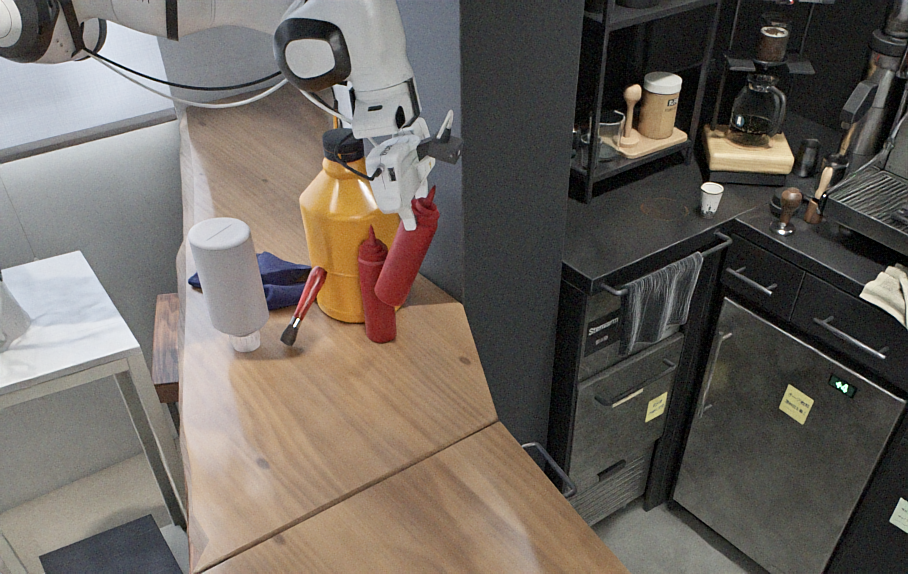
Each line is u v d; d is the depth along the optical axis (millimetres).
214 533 1204
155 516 2515
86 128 1970
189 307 1569
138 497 2564
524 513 1252
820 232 1860
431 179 1501
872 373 1842
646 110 1941
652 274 1743
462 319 1575
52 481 2548
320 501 1253
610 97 2216
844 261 1782
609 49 2136
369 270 1407
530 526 1235
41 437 2439
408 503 1257
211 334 1516
